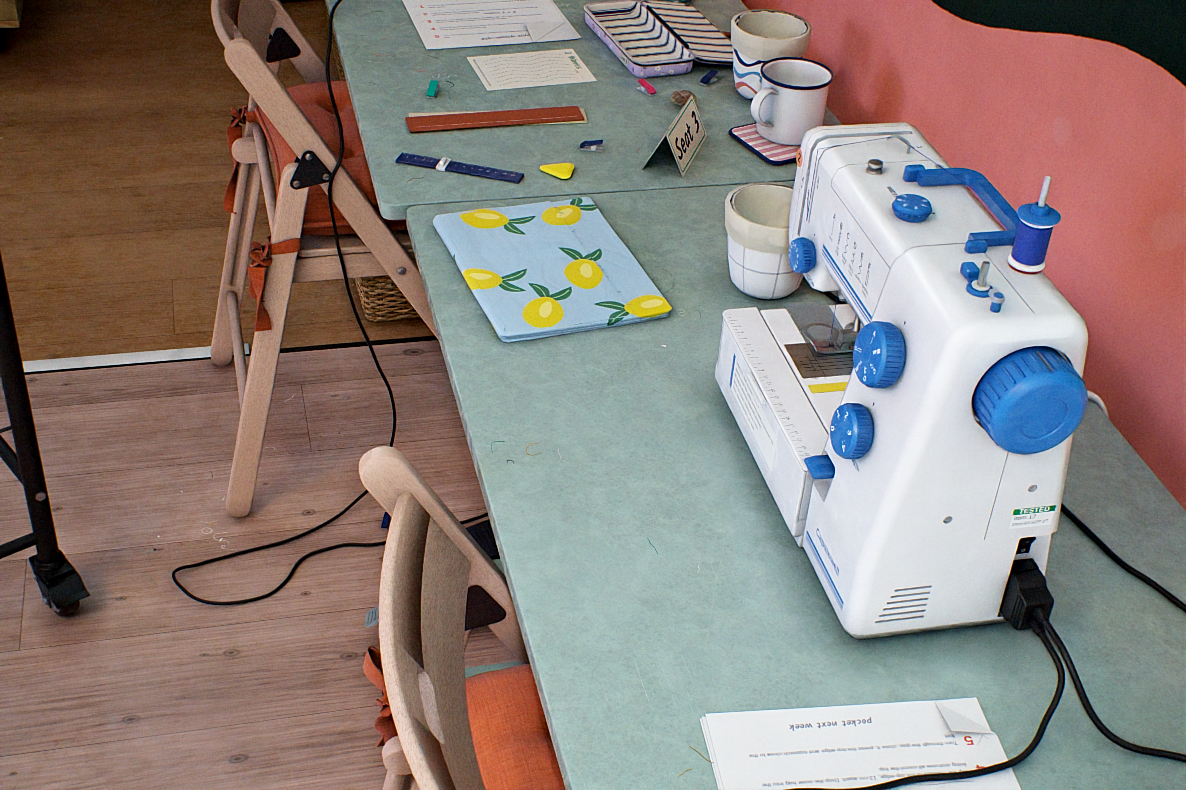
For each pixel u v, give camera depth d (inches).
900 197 45.07
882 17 76.81
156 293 113.90
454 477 98.38
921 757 43.24
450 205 67.55
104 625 86.04
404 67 79.03
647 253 65.13
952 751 43.49
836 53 82.86
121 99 139.73
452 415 103.72
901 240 43.99
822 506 47.19
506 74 78.95
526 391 56.54
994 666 46.38
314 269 86.08
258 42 88.90
